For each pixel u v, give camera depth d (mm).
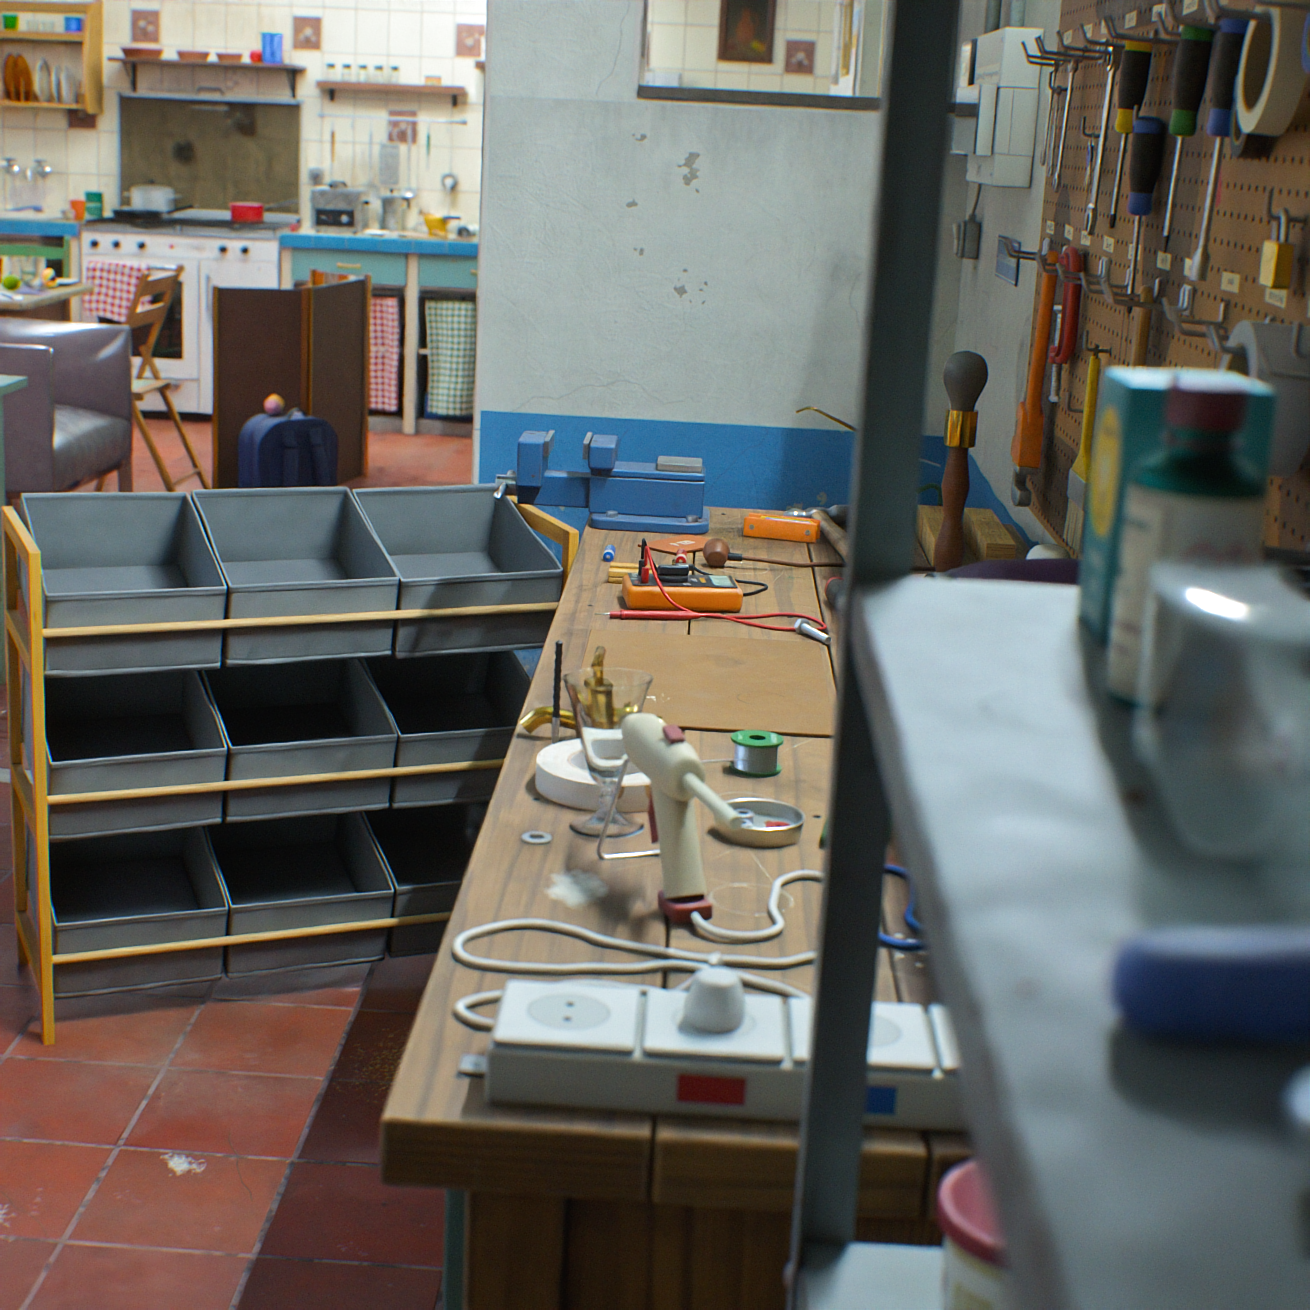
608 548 2675
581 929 1433
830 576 2644
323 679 3494
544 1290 1218
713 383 4006
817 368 3991
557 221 3938
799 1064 1174
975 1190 962
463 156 9409
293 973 3406
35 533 3226
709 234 3933
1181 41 1863
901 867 1604
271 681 3455
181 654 3064
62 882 3367
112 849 3425
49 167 9487
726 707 2007
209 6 9277
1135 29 2247
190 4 9278
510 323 3991
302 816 3216
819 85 9270
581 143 3898
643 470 2886
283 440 6491
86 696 3334
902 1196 1160
